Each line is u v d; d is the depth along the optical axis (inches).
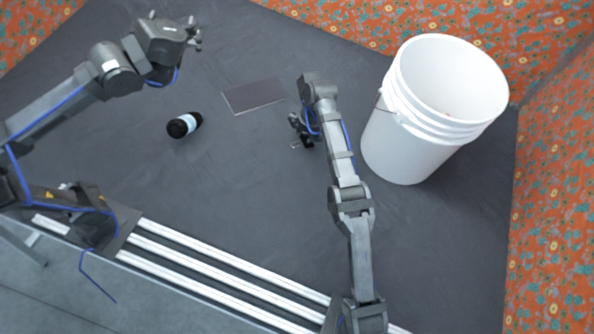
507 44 53.23
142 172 44.65
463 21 52.82
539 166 48.47
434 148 41.69
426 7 53.07
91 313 67.97
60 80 48.93
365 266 33.29
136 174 44.41
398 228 46.60
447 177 51.55
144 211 42.44
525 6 48.65
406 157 44.29
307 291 40.41
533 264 42.02
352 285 34.11
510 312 42.53
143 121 48.01
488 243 47.65
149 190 43.72
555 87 52.51
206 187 45.06
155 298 70.82
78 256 72.19
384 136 44.54
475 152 54.49
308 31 61.04
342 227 33.65
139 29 24.81
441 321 41.95
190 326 69.51
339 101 54.97
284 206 45.52
